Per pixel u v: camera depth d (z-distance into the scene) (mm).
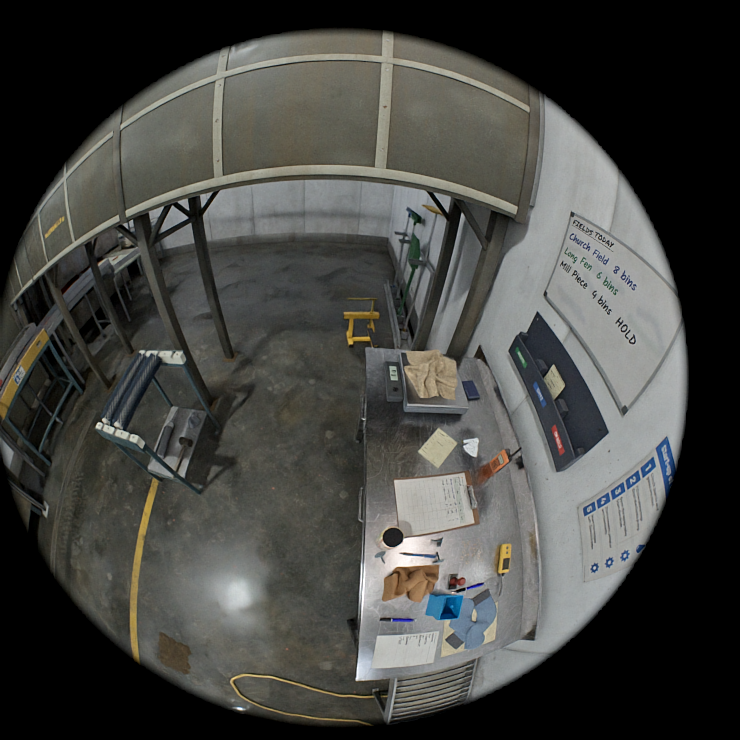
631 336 303
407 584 532
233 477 1675
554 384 672
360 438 1891
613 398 391
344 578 1238
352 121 528
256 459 1795
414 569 621
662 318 162
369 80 370
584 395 525
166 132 438
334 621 1013
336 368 2469
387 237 4908
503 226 849
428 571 609
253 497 1589
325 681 636
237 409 2091
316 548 1378
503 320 1081
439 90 357
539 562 481
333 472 1767
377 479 852
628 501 231
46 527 699
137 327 2924
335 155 643
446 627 446
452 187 681
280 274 3870
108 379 2208
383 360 1261
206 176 665
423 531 711
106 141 300
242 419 2027
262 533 1416
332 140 595
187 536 1299
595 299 445
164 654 487
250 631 889
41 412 1630
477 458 901
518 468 793
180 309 3194
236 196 4179
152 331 2842
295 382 2329
